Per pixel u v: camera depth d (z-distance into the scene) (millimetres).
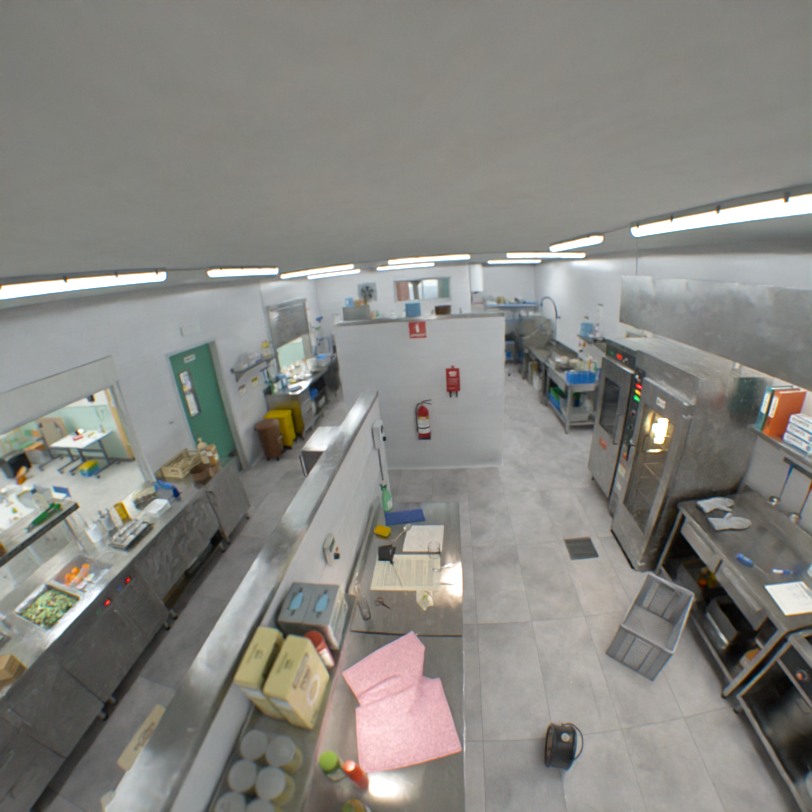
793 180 616
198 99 353
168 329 3325
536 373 7183
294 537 1299
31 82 206
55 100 247
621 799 1077
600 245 3329
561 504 3630
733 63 271
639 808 1014
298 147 605
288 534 1317
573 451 4694
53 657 1246
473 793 1246
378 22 271
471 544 3224
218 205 899
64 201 522
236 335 4719
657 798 1031
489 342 3968
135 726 1462
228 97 369
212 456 3304
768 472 1876
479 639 2220
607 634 2062
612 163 752
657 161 689
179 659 2000
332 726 1089
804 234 1305
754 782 930
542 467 4403
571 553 2934
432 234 2371
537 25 275
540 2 238
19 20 138
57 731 1109
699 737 1238
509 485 4109
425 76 393
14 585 2358
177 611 2437
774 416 1609
